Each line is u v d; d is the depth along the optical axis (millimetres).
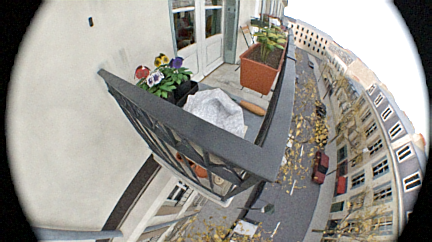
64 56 153
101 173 610
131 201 1042
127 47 515
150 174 1296
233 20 1534
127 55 548
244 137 416
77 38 176
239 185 283
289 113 216
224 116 445
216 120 434
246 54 504
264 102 1663
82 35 195
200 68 1790
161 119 203
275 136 186
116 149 742
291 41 635
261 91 534
